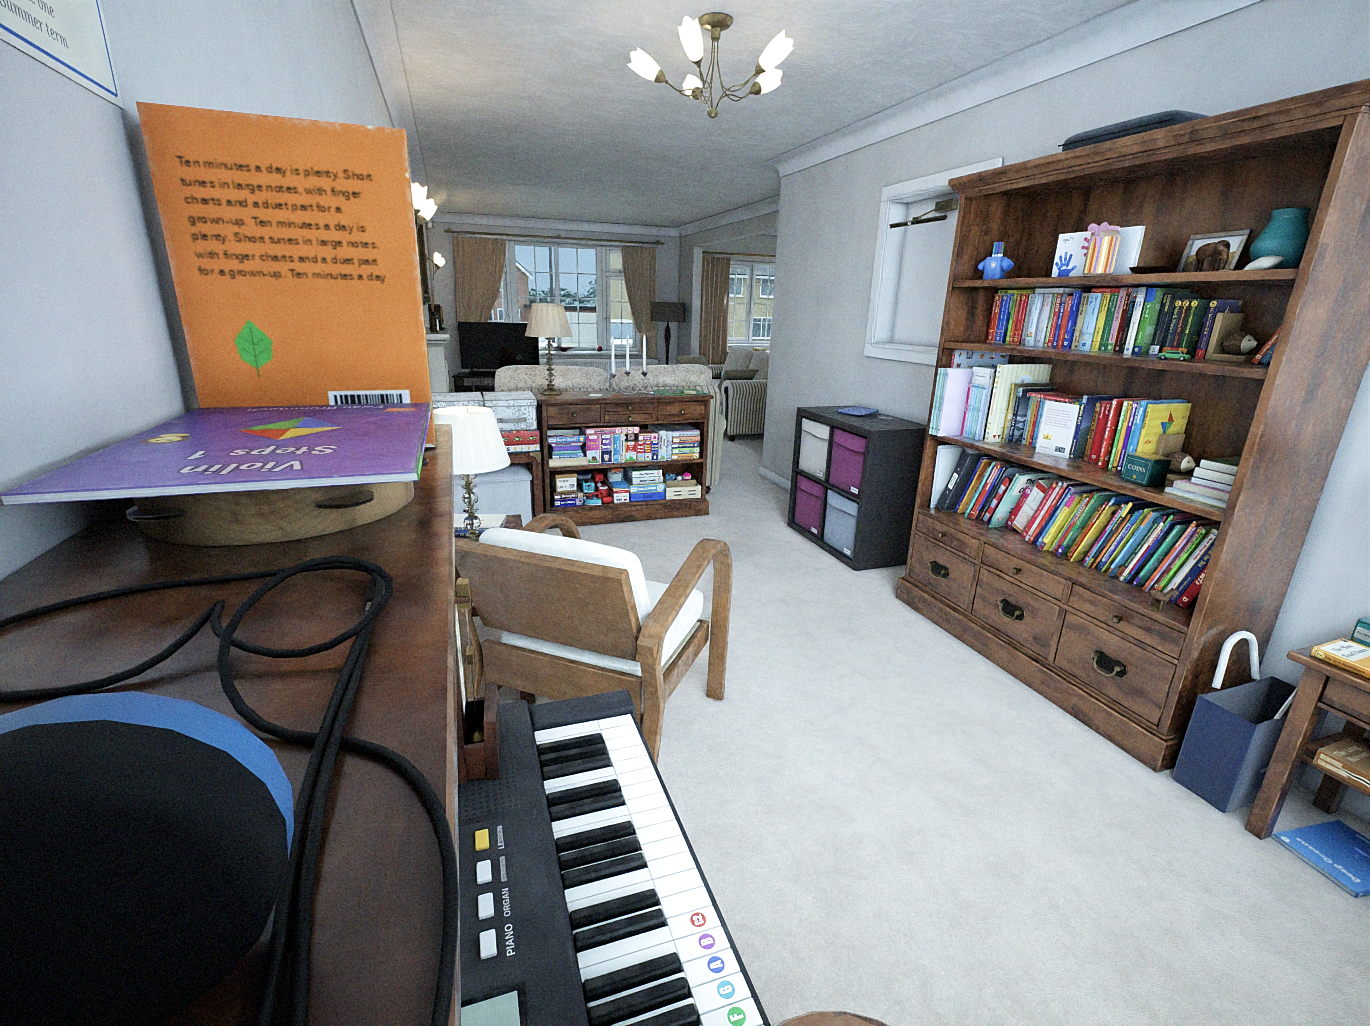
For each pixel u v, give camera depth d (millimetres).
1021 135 2680
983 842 1677
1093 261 2046
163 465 365
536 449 3721
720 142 4090
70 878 110
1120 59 2270
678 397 3915
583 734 889
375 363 587
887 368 3634
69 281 405
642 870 678
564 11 2299
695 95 2566
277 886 130
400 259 569
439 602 311
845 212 3898
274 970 136
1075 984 1328
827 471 3586
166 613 294
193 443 420
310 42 1287
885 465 3243
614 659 1734
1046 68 2532
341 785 193
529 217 8012
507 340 7827
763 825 1714
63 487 320
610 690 1697
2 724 116
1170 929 1452
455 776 211
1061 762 1984
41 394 369
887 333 3729
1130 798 1844
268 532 377
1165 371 2186
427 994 136
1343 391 1706
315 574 339
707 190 5814
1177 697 1891
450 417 1858
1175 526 2009
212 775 120
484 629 2693
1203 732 1830
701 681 2362
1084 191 2411
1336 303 1588
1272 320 1889
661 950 595
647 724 1660
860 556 3369
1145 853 1656
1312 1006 1297
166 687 239
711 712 2184
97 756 110
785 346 4736
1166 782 1911
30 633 274
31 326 365
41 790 105
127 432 460
